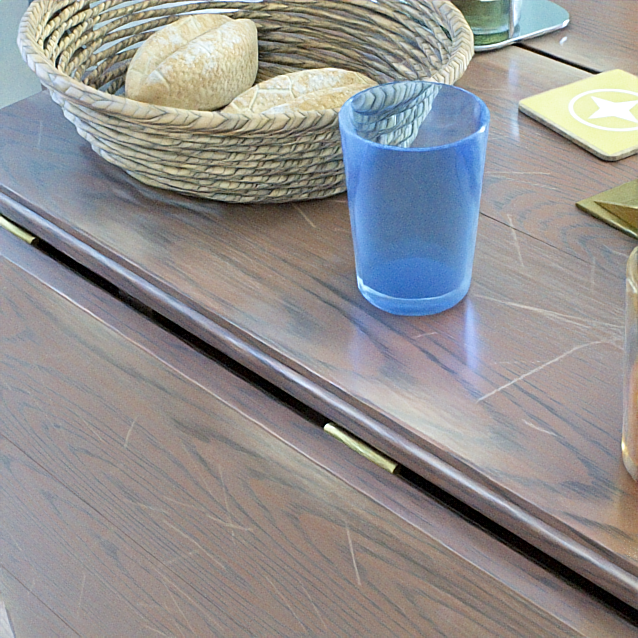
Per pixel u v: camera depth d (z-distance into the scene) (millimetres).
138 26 906
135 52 905
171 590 827
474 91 886
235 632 786
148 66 840
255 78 891
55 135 860
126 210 781
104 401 776
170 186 783
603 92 869
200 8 917
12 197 808
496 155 816
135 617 890
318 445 646
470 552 585
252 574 737
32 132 864
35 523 950
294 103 771
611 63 915
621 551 549
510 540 630
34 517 946
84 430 815
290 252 738
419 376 647
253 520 708
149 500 791
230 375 691
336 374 651
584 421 616
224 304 701
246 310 696
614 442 604
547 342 665
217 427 691
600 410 622
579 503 573
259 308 697
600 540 555
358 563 649
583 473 588
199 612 811
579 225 750
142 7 907
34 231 797
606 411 621
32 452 894
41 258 787
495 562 580
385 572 635
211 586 782
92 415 797
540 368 649
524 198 775
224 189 760
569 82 893
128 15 906
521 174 797
